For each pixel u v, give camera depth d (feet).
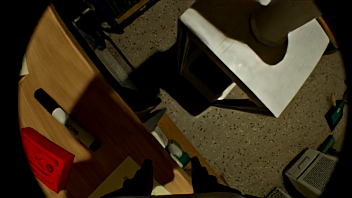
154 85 3.740
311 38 1.307
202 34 1.243
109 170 0.717
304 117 4.004
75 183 0.707
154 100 2.184
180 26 1.320
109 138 0.715
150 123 1.370
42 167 0.606
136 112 1.743
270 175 3.972
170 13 3.729
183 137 3.218
